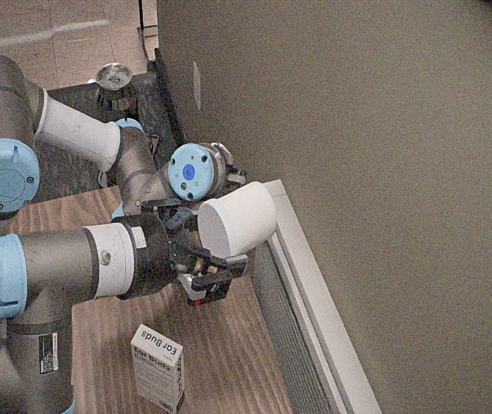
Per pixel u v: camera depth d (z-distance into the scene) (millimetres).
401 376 781
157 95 2611
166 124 2486
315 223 1009
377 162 755
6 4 3013
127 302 964
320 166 947
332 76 849
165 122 2494
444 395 681
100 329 928
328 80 865
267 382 890
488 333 582
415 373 742
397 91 680
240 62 1319
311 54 913
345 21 782
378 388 859
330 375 918
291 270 1048
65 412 514
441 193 625
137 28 2869
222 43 1453
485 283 575
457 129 581
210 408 856
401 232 722
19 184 601
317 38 881
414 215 685
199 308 967
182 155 709
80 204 1097
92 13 3016
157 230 580
